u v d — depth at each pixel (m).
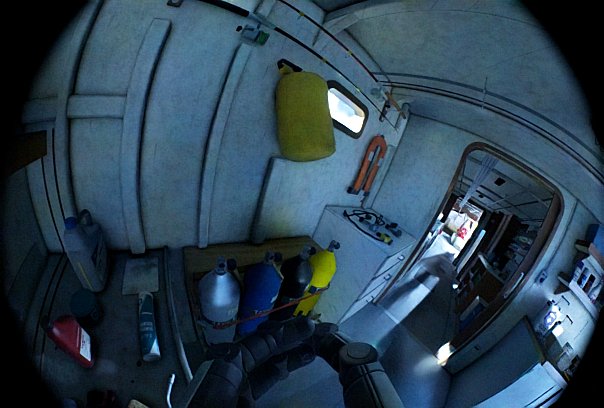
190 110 0.476
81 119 0.205
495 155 0.829
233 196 0.791
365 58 0.737
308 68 0.630
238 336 0.889
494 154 0.835
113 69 0.203
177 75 0.371
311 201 1.145
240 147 0.684
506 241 1.837
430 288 2.342
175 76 0.369
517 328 0.538
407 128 1.358
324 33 0.505
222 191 0.742
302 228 1.238
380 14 0.335
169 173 0.548
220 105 0.503
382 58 0.708
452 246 6.335
